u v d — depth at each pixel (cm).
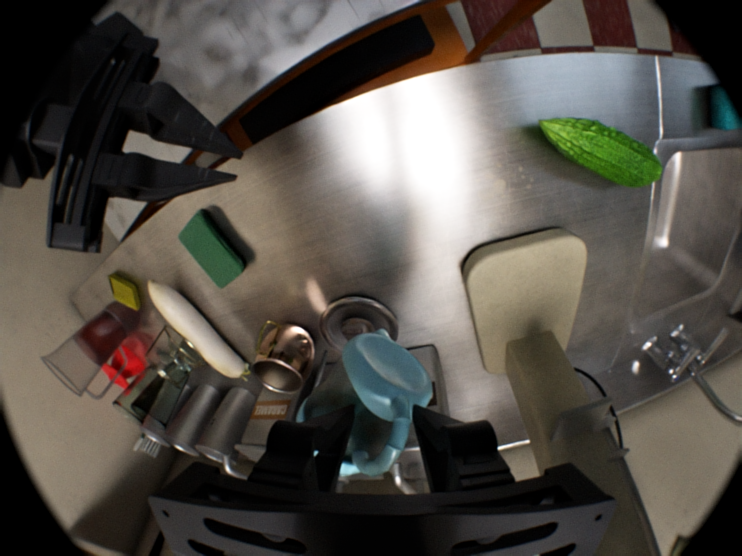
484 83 20.7
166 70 21.5
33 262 34.2
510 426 45.9
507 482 6.6
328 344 41.9
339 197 29.1
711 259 30.6
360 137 25.1
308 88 65.2
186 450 47.0
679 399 32.6
